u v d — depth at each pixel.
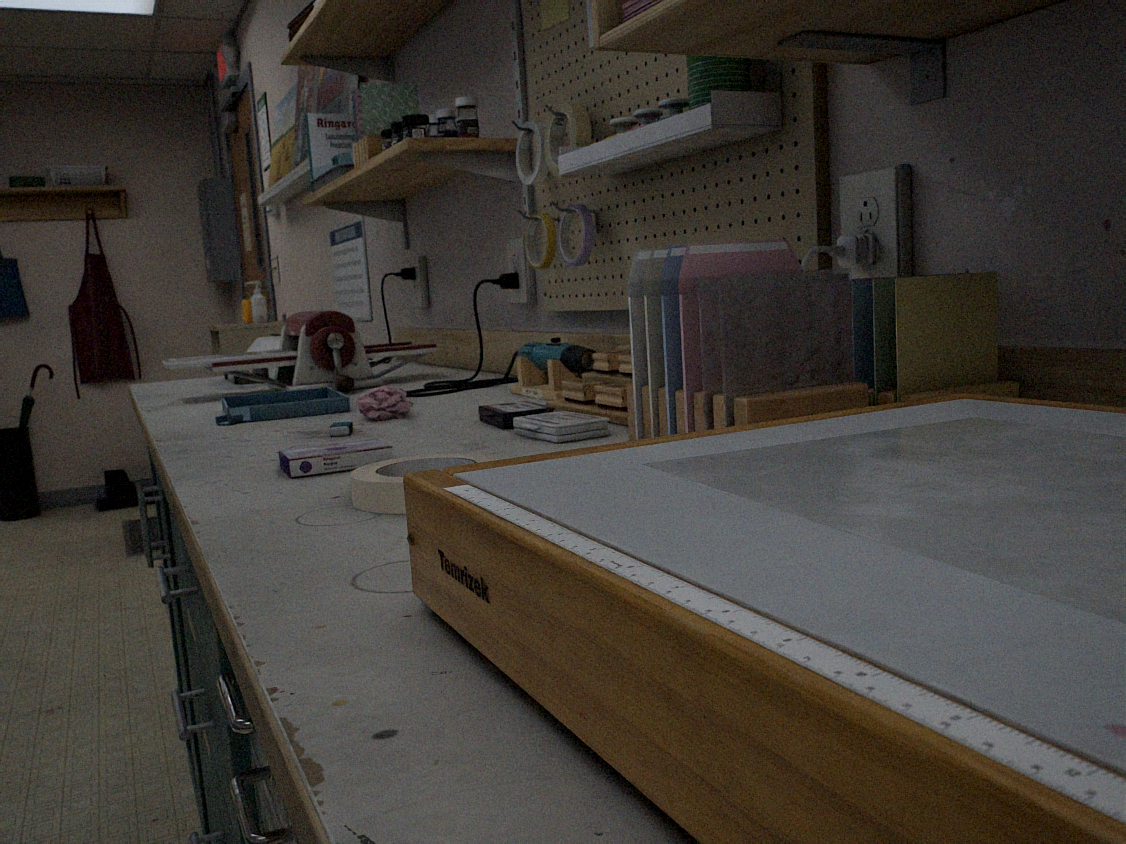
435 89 2.123
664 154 1.213
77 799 2.111
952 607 0.247
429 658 0.430
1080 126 0.771
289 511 0.756
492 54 1.817
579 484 0.432
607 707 0.300
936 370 0.759
